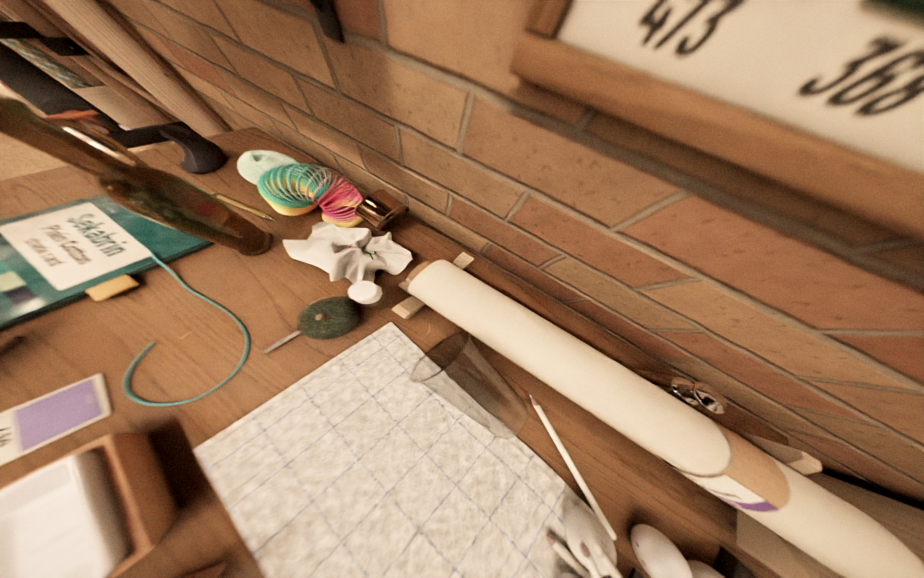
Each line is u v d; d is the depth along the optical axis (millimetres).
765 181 114
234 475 186
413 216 416
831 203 98
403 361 256
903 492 267
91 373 210
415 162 271
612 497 222
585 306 330
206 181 357
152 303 250
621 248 202
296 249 287
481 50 137
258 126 489
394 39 161
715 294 187
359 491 193
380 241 313
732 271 162
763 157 97
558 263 278
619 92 106
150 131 555
